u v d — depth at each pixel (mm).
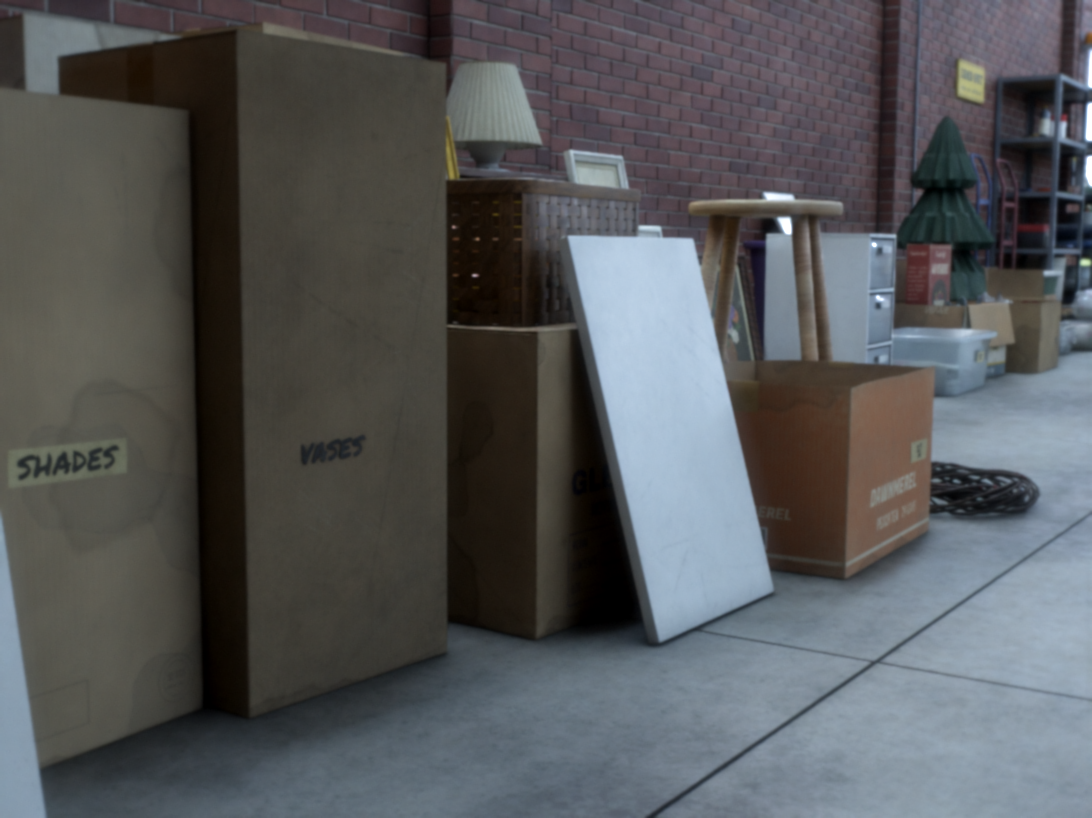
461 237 1867
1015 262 10905
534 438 1772
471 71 4303
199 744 1415
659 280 1968
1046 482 3077
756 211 2783
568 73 5359
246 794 1286
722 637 1822
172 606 1474
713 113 6413
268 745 1414
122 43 2451
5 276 1268
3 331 1270
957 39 9326
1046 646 1787
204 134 1449
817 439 2147
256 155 1438
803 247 2812
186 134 1447
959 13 9306
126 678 1425
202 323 1477
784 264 4738
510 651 1753
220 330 1460
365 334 1585
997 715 1518
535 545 1787
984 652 1759
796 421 2163
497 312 1999
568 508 1836
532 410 1769
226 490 1478
